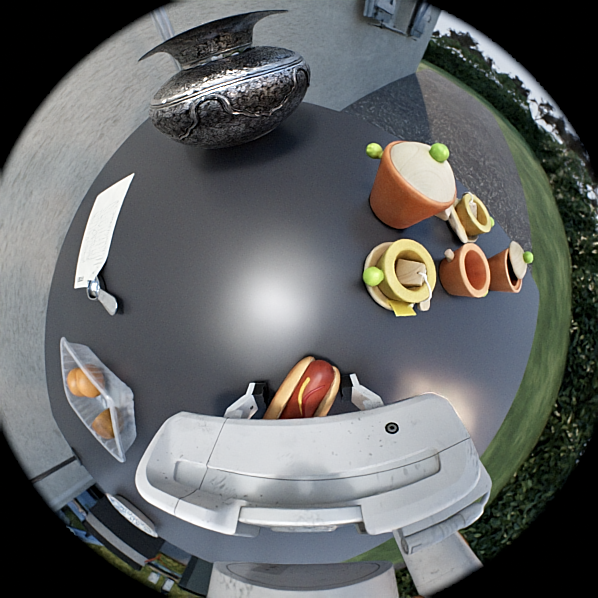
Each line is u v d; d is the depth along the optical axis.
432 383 0.148
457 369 0.148
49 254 0.158
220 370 0.153
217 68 0.054
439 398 0.081
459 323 0.152
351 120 0.176
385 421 0.079
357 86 0.837
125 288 0.161
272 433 0.084
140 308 0.159
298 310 0.156
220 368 0.153
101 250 0.167
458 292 0.134
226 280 0.159
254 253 0.161
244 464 0.064
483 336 0.150
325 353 0.153
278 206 0.164
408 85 1.149
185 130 0.096
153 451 0.057
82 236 0.174
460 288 0.126
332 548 0.118
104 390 0.151
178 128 0.092
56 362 0.154
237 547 0.118
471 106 1.207
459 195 0.165
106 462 0.135
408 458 0.055
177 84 0.056
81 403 0.147
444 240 0.160
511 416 0.764
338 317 0.155
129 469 0.137
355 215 0.163
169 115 0.075
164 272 0.161
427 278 0.122
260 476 0.059
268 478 0.058
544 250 0.903
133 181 0.176
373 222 0.162
